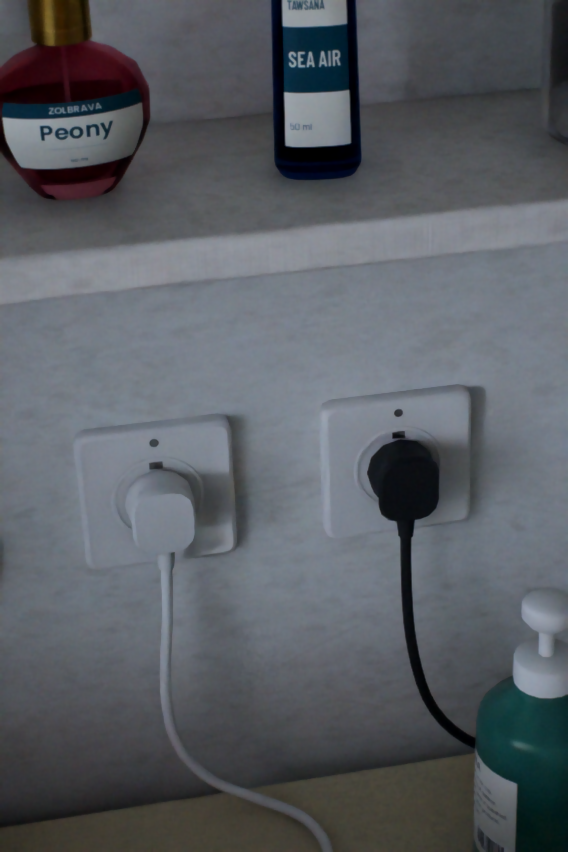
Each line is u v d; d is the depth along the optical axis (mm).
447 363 887
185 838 928
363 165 731
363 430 886
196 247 663
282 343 863
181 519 861
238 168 734
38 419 856
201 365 860
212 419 869
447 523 924
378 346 875
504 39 812
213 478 881
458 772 968
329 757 994
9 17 762
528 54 817
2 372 840
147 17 774
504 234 686
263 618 939
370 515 911
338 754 994
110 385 855
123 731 956
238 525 908
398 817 936
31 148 684
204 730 967
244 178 722
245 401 874
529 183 704
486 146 748
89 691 939
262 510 907
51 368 845
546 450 924
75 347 842
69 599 909
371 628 957
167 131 783
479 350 887
